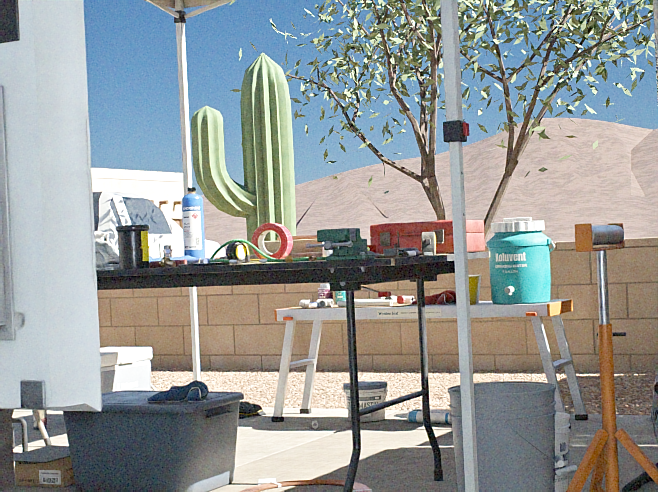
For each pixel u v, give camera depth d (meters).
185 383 7.305
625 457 4.222
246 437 5.087
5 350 1.582
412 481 3.974
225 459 4.041
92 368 1.584
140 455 3.930
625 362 6.929
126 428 3.944
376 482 3.986
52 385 1.556
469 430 2.904
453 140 2.896
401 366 7.575
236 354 8.133
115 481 3.988
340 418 5.521
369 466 4.282
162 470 3.896
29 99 1.554
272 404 6.124
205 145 10.333
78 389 1.579
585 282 7.026
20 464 4.222
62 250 1.573
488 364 7.311
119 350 5.845
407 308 5.178
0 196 1.574
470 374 2.907
